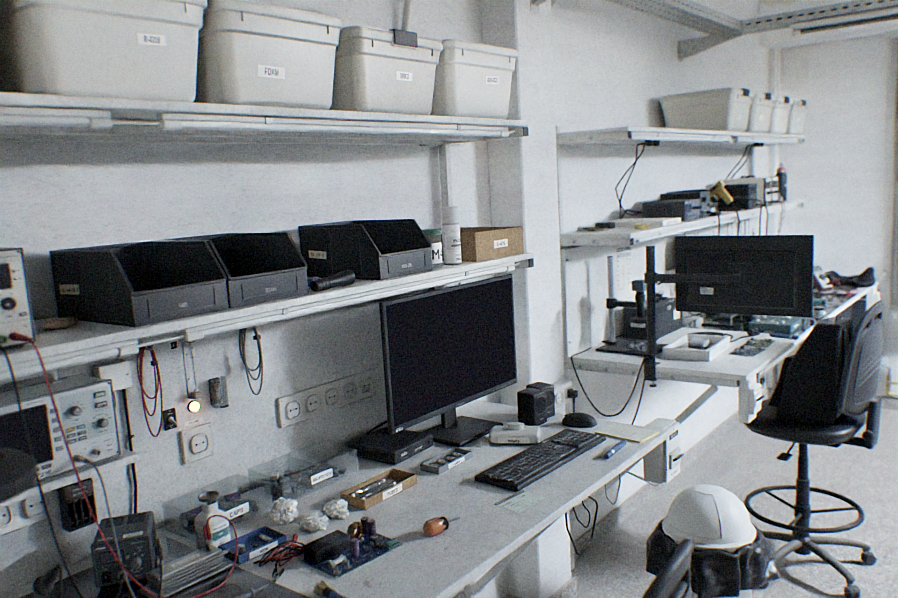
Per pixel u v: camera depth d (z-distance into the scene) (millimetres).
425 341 2177
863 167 5260
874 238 5285
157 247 1702
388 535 1675
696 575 2565
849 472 4329
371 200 2372
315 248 2061
